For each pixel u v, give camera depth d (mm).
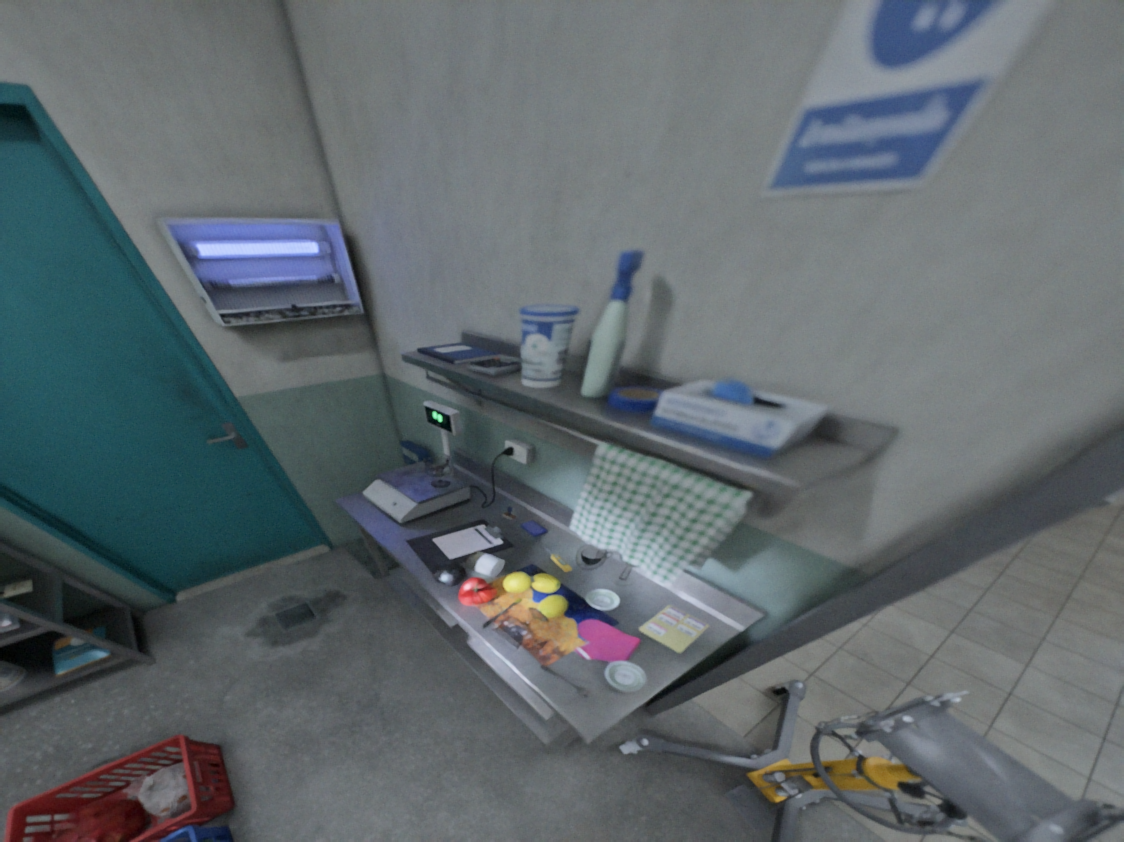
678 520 730
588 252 742
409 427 1910
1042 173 372
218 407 1576
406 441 1924
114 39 860
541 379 818
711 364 697
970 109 378
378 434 1996
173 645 1887
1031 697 1645
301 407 1684
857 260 493
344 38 866
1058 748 1483
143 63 899
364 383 1754
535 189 747
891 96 406
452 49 708
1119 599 2077
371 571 2188
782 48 441
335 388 1701
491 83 693
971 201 409
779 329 594
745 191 532
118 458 1524
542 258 823
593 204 686
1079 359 417
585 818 1317
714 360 689
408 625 1973
